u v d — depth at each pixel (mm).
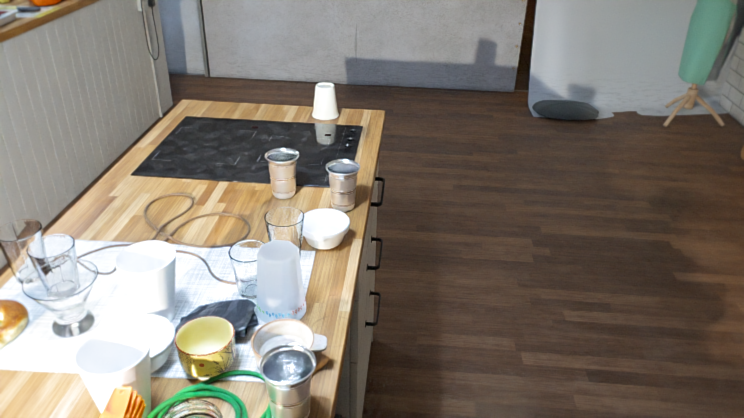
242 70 4898
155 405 847
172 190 1384
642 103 4607
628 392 2110
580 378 2162
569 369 2199
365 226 1292
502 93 4793
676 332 2389
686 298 2579
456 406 2036
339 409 1595
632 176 3576
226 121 1738
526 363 2219
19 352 926
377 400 2050
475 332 2358
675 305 2536
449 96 4700
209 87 4733
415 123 4202
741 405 2073
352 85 4865
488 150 3843
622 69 4555
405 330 2357
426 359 2224
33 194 2822
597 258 2823
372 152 1591
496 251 2851
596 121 4325
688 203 3307
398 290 2574
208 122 1728
